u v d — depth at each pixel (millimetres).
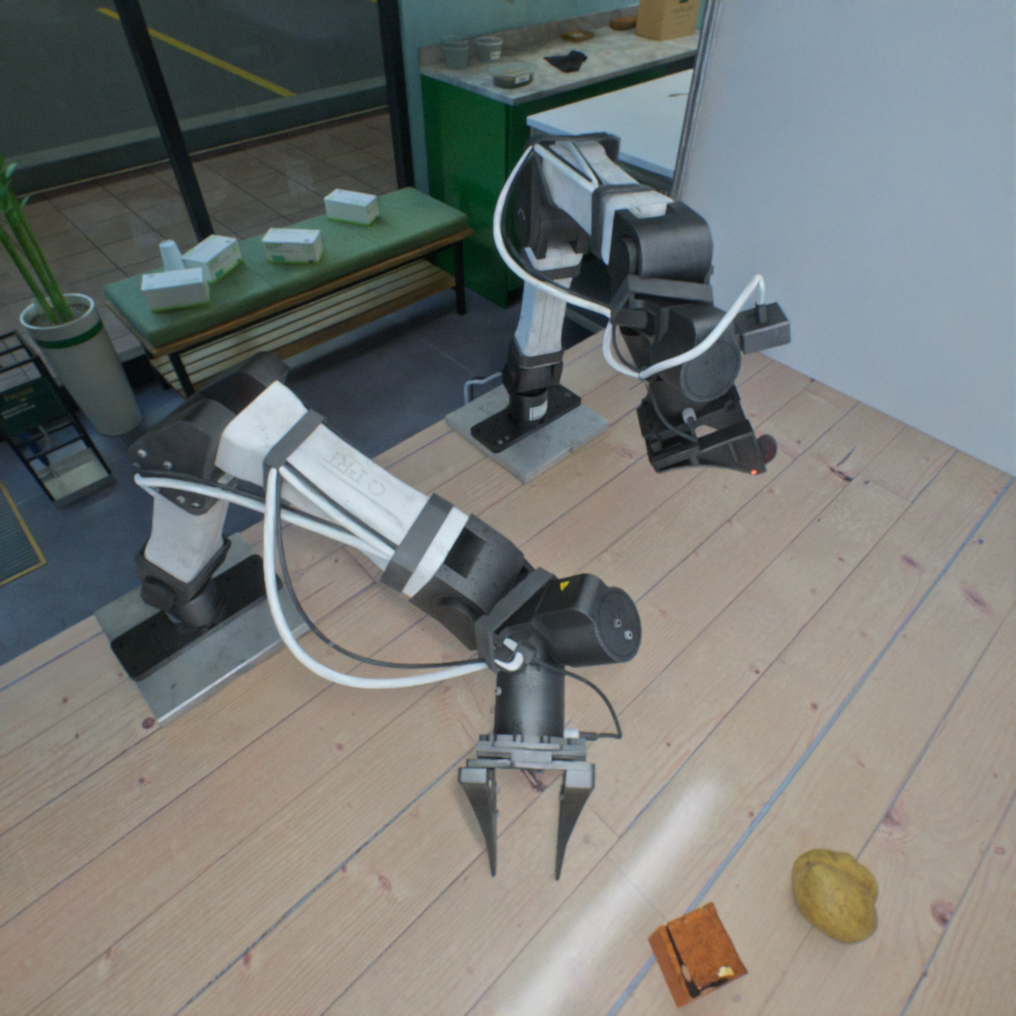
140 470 497
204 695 753
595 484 1011
